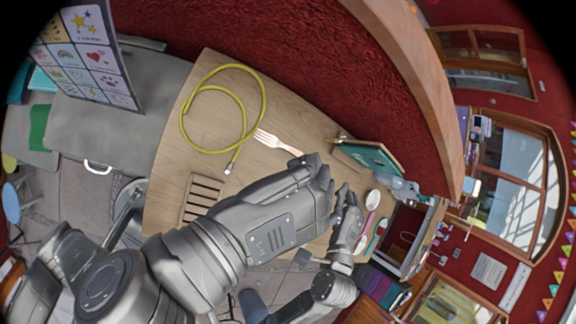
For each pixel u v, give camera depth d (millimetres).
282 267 1692
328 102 391
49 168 195
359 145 429
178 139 303
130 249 82
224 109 326
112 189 762
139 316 55
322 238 615
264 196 126
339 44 182
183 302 92
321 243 622
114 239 524
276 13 148
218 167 368
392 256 2405
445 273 1679
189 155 327
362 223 373
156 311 68
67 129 163
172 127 288
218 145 350
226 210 116
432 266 1855
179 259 83
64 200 543
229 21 175
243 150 382
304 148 455
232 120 344
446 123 249
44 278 70
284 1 122
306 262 274
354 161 542
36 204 355
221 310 1522
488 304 1024
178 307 90
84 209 664
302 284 1955
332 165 521
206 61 263
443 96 215
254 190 125
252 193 124
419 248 1574
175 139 300
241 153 382
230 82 308
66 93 113
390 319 2096
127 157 289
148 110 278
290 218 133
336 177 546
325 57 225
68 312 604
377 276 2009
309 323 336
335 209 373
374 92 266
